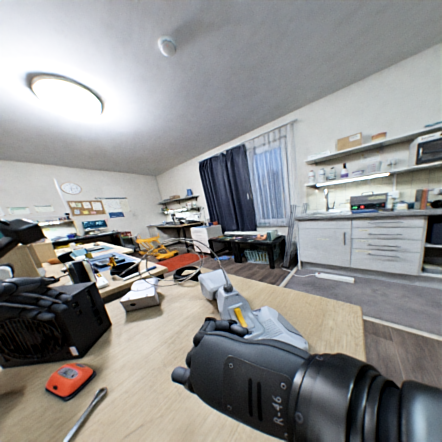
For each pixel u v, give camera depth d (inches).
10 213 97.86
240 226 109.81
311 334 11.10
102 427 7.22
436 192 54.85
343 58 49.76
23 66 42.24
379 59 51.49
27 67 42.61
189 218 152.25
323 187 76.56
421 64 50.82
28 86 48.27
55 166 112.38
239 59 46.54
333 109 66.83
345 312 12.89
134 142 90.21
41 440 6.99
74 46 38.76
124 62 43.95
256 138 90.57
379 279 57.59
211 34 39.21
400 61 53.13
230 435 6.55
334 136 69.04
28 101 53.89
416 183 58.10
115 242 141.44
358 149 61.71
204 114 71.00
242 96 62.05
